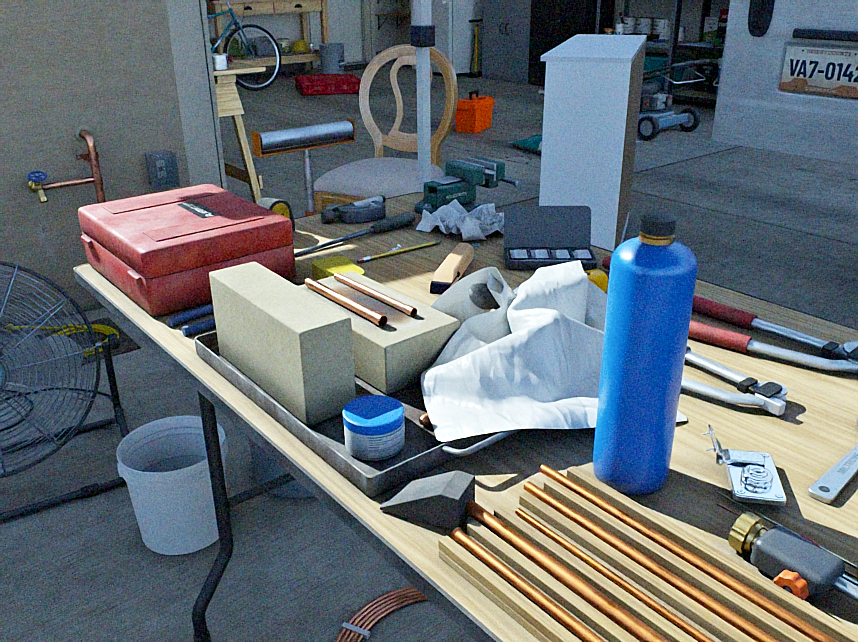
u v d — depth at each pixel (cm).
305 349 81.8
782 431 84.7
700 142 577.8
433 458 78.1
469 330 97.7
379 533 70.0
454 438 78.8
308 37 987.4
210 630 156.2
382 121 667.6
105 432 223.3
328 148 570.2
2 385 183.0
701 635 57.1
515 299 98.6
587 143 291.2
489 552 65.0
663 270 65.0
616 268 67.5
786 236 377.7
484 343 96.2
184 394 242.8
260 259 120.7
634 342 68.1
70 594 165.6
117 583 168.4
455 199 156.0
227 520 144.7
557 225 136.4
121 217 124.1
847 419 86.8
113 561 174.7
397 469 75.3
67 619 159.2
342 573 170.6
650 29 765.2
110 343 199.5
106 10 275.2
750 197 441.1
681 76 754.5
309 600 163.4
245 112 715.3
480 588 63.2
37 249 285.7
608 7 801.0
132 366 260.3
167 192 137.5
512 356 87.0
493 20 881.3
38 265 287.7
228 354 99.1
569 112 288.7
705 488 75.6
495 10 875.0
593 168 294.2
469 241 143.9
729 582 61.7
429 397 87.5
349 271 121.8
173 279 112.8
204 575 170.4
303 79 821.0
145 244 111.9
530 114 692.5
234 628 156.6
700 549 65.0
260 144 208.2
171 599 164.0
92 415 231.9
